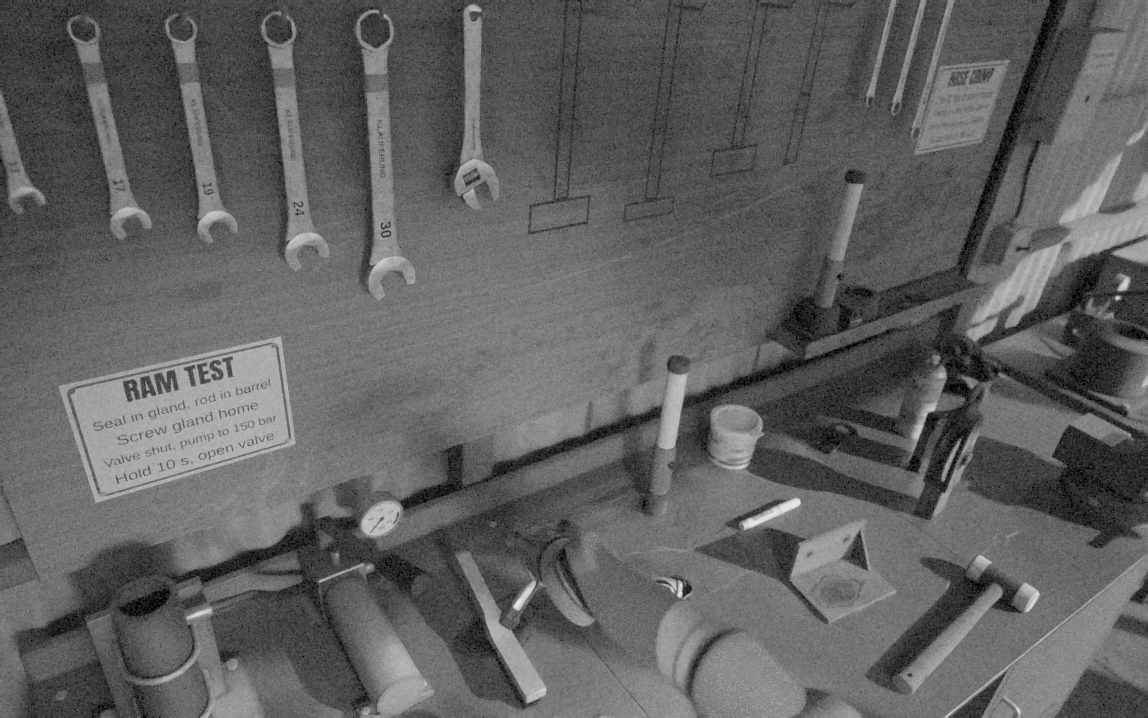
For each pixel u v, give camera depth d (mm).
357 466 1172
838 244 1499
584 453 1482
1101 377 2065
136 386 928
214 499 1060
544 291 1218
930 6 1418
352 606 1109
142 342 909
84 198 808
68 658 1065
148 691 901
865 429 1707
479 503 1382
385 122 910
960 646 1228
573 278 1239
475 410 1253
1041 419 1793
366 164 960
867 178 1555
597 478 1503
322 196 948
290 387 1046
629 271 1302
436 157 1008
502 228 1118
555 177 1128
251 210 908
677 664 629
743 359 1777
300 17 842
